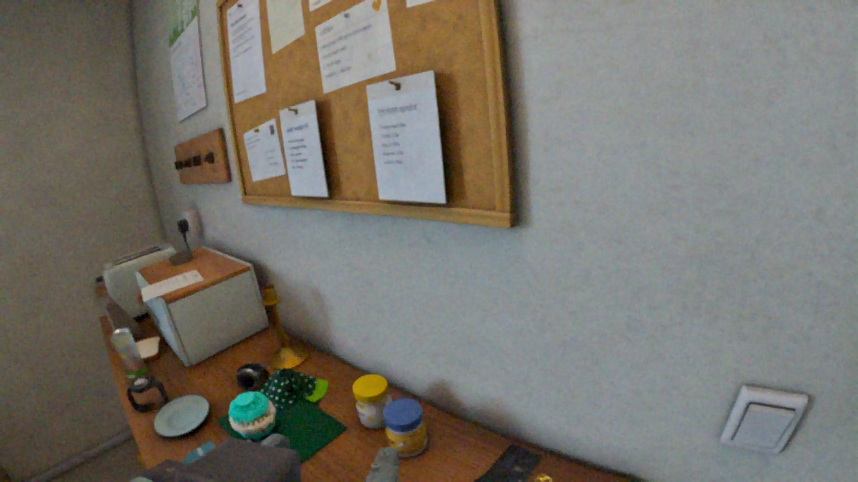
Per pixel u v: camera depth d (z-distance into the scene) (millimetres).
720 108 231
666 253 298
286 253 747
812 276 206
